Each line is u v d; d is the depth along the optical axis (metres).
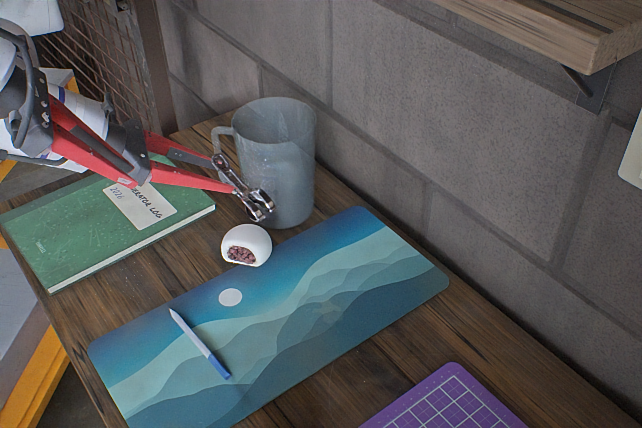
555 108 0.689
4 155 0.747
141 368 0.813
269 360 0.819
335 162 1.128
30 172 2.480
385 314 0.872
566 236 0.762
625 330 0.743
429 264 0.940
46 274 0.918
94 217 1.007
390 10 0.840
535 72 0.698
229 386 0.792
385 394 0.786
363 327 0.857
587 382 0.795
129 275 0.937
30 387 1.516
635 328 0.734
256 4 1.123
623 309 0.731
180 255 0.966
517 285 0.865
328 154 1.136
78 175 1.113
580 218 0.726
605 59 0.380
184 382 0.797
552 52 0.391
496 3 0.410
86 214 1.012
